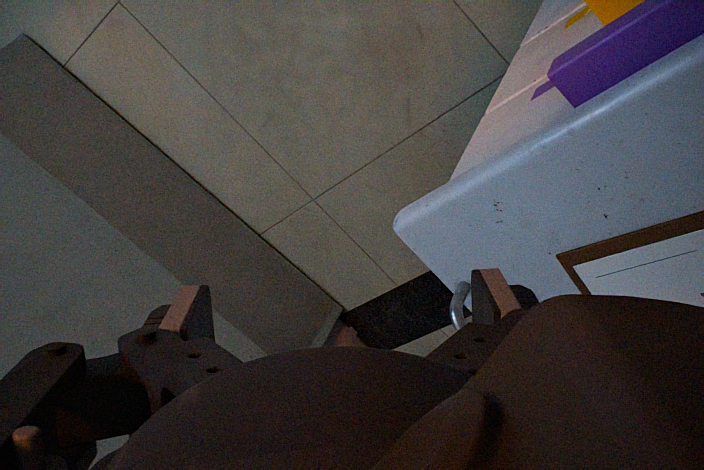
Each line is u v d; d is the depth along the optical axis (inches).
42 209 77.57
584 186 24.93
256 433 3.86
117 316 76.86
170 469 3.85
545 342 2.36
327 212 83.82
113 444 71.67
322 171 80.93
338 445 3.65
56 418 7.69
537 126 26.92
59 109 83.03
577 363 2.14
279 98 77.72
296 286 88.68
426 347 89.86
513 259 27.54
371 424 3.84
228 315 82.90
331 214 83.77
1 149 78.03
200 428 4.12
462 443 2.20
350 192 81.15
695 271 24.99
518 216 26.46
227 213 88.18
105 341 75.25
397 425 3.86
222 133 82.91
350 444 3.66
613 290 26.53
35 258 75.20
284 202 85.23
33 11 82.89
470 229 27.49
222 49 76.90
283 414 3.98
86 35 82.12
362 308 90.05
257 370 4.56
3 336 70.80
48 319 73.42
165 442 4.20
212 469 3.66
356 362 4.49
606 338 2.23
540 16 36.22
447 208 27.34
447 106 71.46
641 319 2.39
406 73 71.08
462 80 69.47
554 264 27.03
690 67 21.72
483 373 2.61
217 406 4.29
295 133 79.44
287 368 4.49
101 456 70.72
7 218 75.45
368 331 91.83
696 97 22.09
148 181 84.78
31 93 82.17
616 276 26.17
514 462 2.08
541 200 25.79
